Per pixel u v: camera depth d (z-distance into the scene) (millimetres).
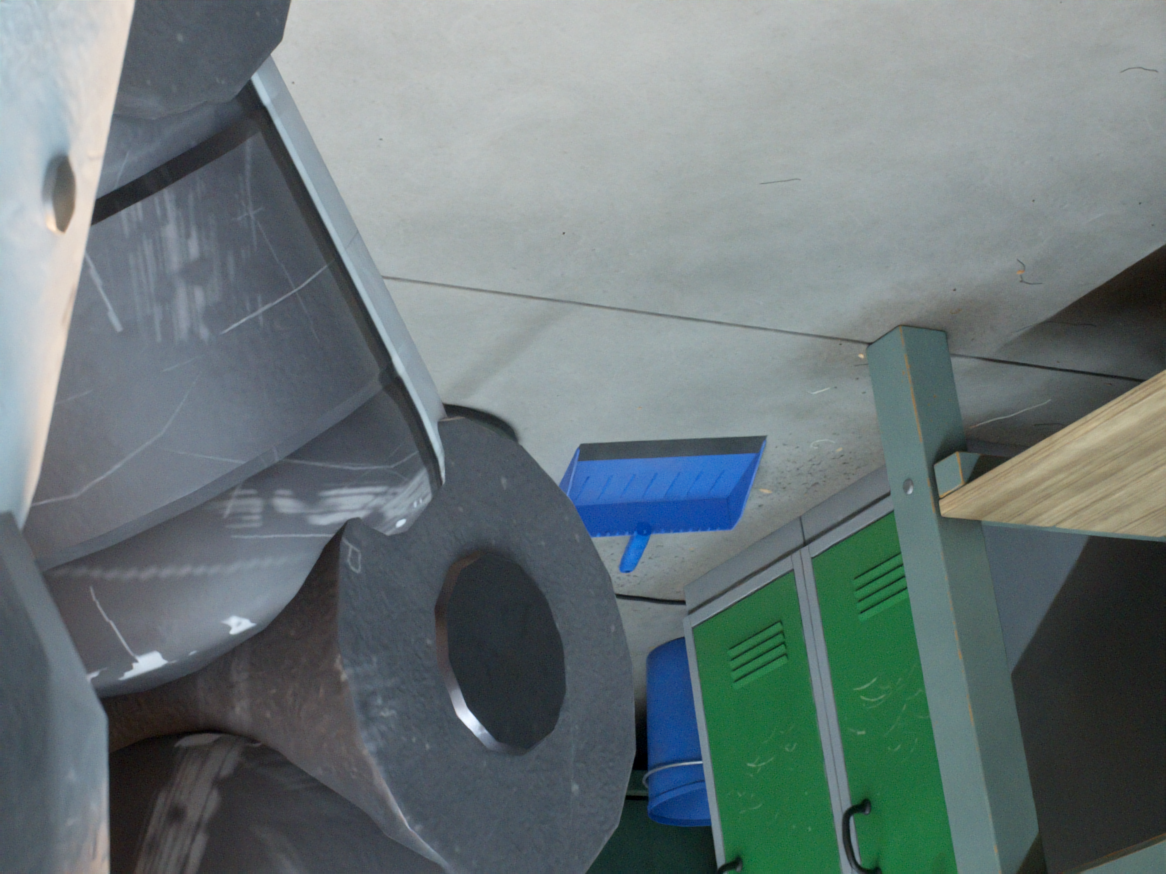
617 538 3664
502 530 138
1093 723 3396
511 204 2676
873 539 3510
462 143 2543
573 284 2873
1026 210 2845
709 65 2463
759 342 3087
